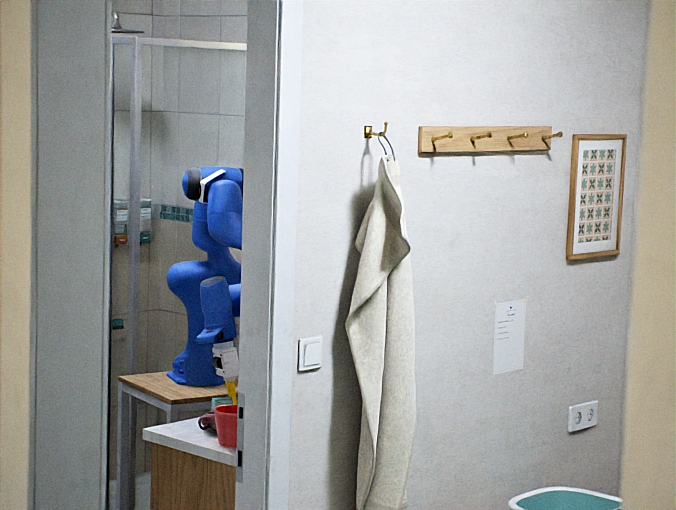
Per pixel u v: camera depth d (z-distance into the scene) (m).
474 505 4.114
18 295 2.084
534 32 4.069
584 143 4.304
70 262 2.111
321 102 3.453
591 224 4.385
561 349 4.360
